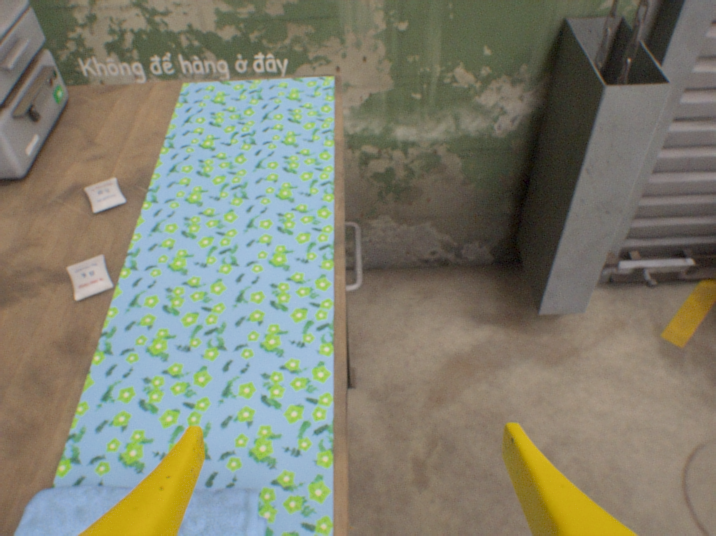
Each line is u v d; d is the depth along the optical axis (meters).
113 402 0.557
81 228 0.723
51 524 0.445
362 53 1.278
